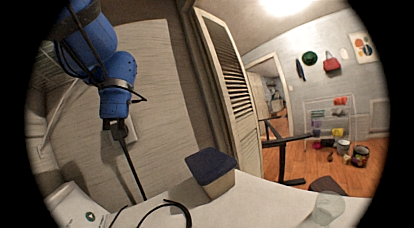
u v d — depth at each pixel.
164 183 0.387
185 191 0.278
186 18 0.473
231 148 0.560
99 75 0.115
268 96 4.981
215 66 0.465
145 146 0.362
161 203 0.228
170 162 0.421
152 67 0.396
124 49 0.304
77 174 0.150
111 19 0.220
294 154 1.239
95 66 0.102
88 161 0.198
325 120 1.045
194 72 0.544
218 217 0.162
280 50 1.381
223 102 0.494
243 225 0.125
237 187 0.245
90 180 0.185
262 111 2.638
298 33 0.944
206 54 0.502
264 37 1.366
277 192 0.173
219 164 0.243
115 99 0.129
